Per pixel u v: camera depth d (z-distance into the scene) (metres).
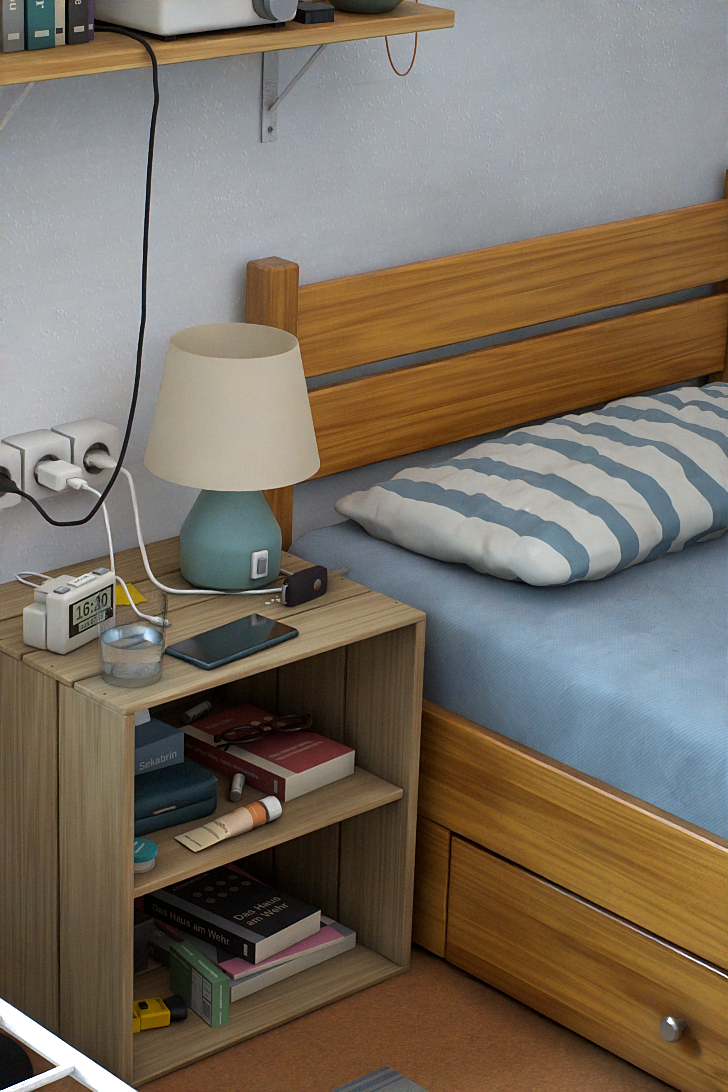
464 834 3.311
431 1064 3.185
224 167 3.340
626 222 3.800
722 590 3.350
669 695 3.054
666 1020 3.081
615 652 3.151
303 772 3.262
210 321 3.396
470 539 3.331
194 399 3.143
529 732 3.218
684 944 3.068
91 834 3.035
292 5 3.056
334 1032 3.244
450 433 3.674
